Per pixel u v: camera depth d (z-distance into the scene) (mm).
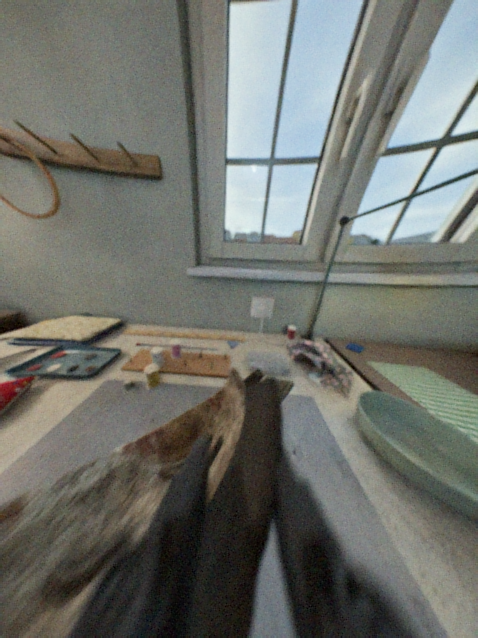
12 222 590
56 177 530
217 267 632
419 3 432
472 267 610
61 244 603
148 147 482
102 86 454
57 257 622
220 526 64
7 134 495
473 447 272
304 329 658
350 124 479
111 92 455
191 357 484
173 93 443
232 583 52
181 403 351
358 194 528
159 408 340
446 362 558
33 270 648
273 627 178
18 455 283
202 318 674
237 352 534
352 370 481
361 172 510
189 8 458
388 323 623
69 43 441
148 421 316
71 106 473
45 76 462
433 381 468
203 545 65
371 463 281
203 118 508
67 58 448
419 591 204
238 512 62
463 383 477
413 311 601
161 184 509
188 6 457
